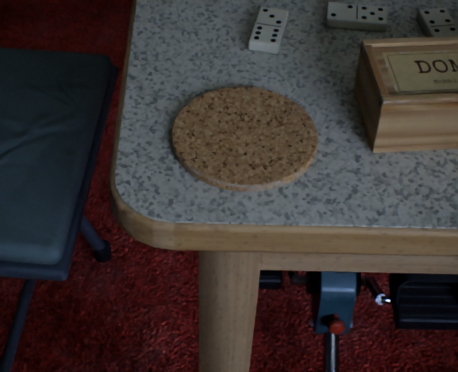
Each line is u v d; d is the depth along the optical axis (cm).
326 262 65.9
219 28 68.4
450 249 55.6
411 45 60.3
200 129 59.4
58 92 104.3
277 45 65.7
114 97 175.4
